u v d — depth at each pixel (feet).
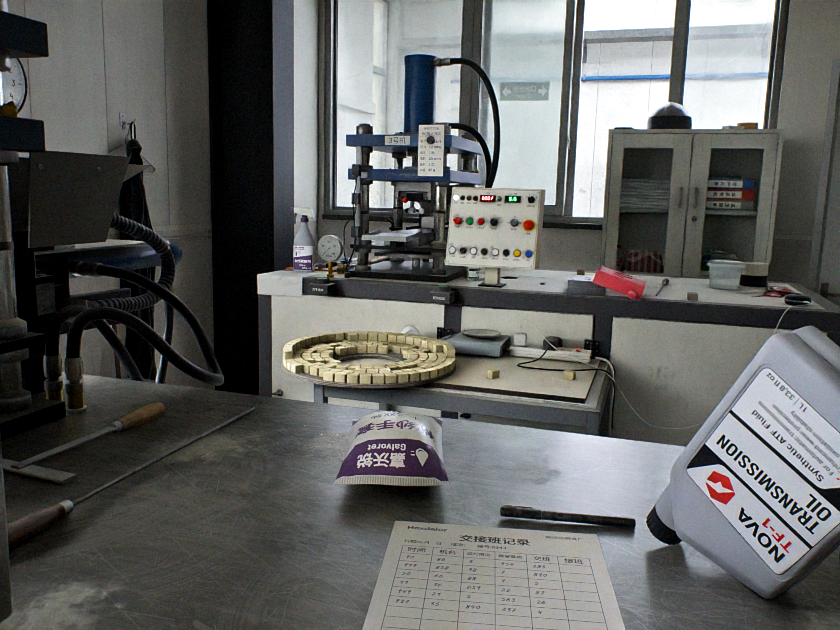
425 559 2.298
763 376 1.990
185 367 3.926
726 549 2.164
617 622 1.984
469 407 6.895
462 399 6.905
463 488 2.865
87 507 2.613
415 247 9.477
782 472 1.981
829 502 1.881
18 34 3.163
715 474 2.164
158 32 10.749
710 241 13.781
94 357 9.992
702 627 1.976
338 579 2.173
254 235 12.549
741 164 13.427
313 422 3.629
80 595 2.054
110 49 9.852
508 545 2.403
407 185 10.017
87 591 2.075
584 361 8.057
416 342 8.209
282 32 11.825
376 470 2.749
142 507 2.624
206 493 2.758
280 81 11.880
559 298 8.549
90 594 2.060
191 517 2.555
